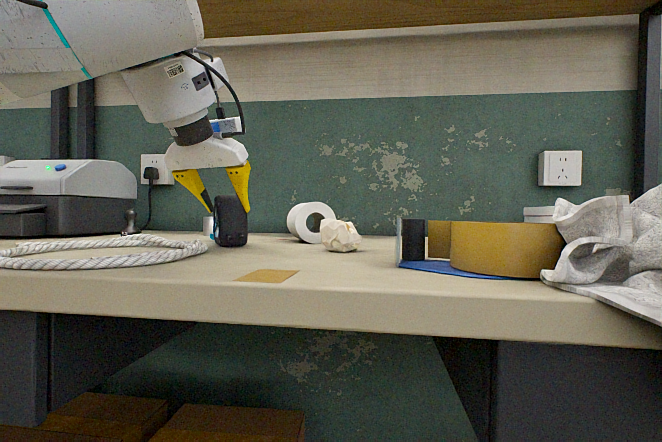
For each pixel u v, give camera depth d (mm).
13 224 638
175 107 427
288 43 976
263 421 718
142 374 1047
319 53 965
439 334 259
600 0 791
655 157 814
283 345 987
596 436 265
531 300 250
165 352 1036
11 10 260
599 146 871
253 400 1000
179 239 704
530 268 305
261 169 991
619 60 863
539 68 888
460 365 383
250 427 698
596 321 244
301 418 732
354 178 955
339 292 268
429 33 924
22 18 264
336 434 968
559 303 247
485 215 909
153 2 299
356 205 955
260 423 711
